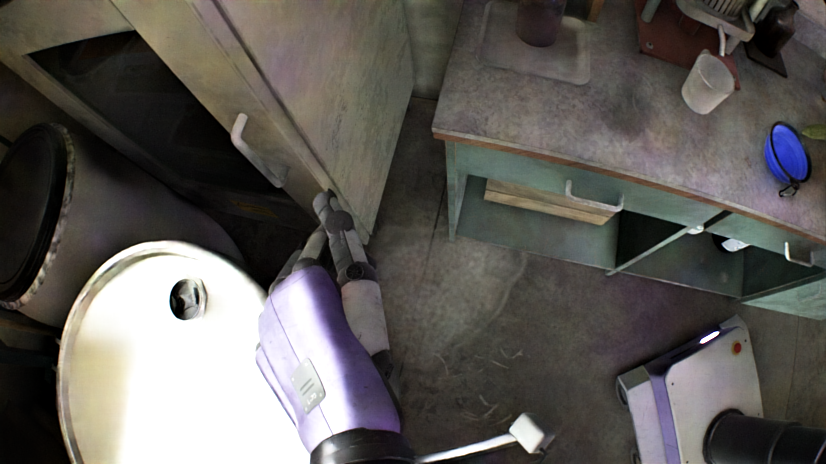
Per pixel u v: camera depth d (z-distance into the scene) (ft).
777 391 3.754
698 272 4.079
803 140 1.719
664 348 4.202
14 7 1.053
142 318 2.019
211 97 1.845
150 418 1.854
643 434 3.474
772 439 2.075
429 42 4.239
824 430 1.596
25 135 2.137
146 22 1.259
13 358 2.436
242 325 1.957
